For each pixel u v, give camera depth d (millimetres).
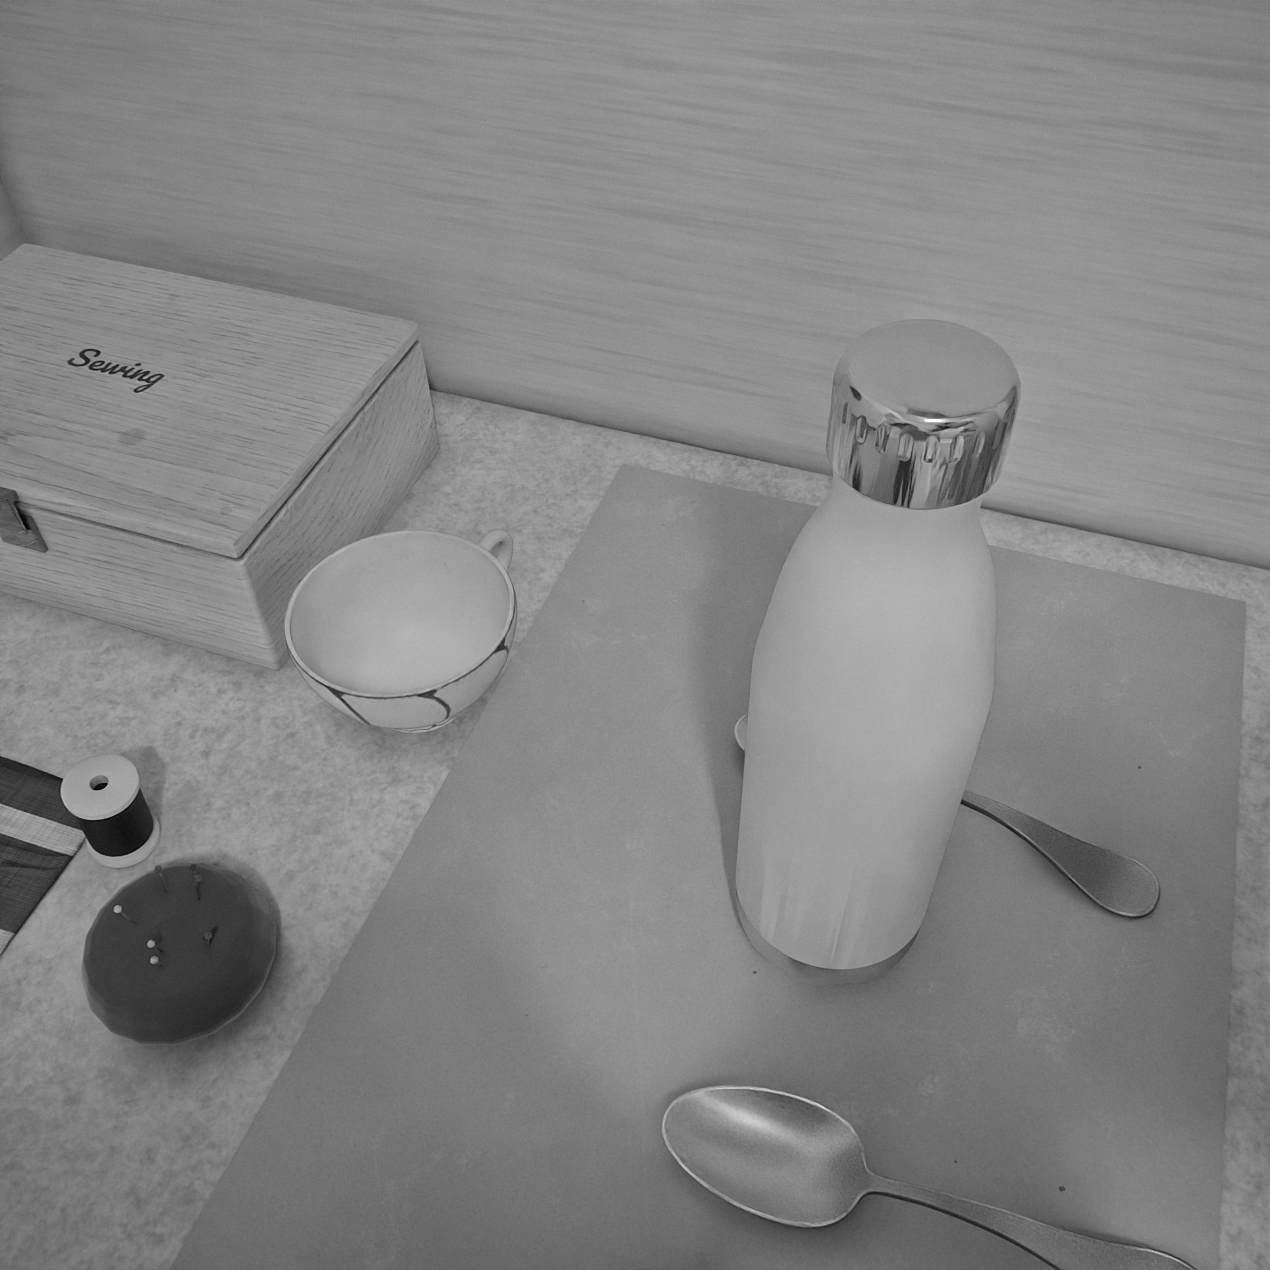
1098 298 532
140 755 534
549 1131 421
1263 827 499
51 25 620
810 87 510
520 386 686
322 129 608
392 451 616
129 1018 427
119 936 439
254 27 580
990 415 272
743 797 409
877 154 520
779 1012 448
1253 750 524
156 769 528
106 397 571
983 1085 429
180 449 544
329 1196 408
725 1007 450
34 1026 451
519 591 596
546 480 650
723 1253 394
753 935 447
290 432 551
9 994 460
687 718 540
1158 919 471
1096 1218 399
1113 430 576
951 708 331
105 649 575
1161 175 487
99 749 536
